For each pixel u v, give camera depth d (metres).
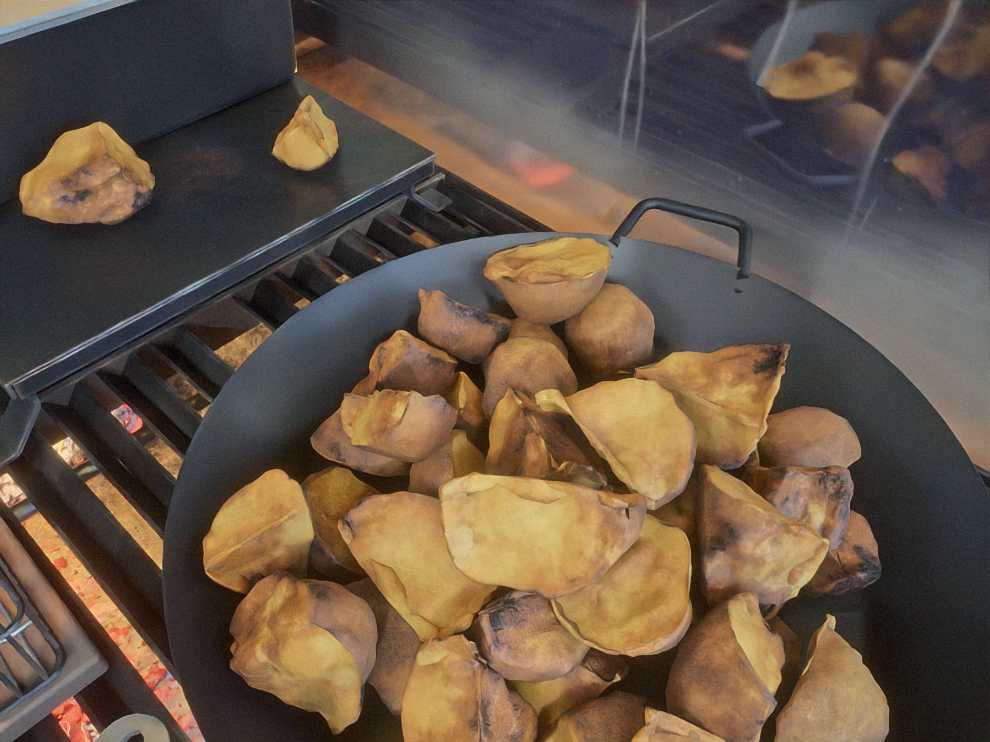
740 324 0.548
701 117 0.599
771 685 0.331
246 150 0.619
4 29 0.496
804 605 0.442
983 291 0.523
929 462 0.456
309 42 0.896
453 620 0.374
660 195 0.665
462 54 0.739
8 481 0.827
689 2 0.558
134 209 0.539
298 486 0.404
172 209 0.566
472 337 0.502
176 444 0.517
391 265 0.547
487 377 0.471
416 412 0.404
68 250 0.533
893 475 0.469
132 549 0.464
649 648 0.338
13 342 0.475
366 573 0.425
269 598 0.377
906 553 0.443
